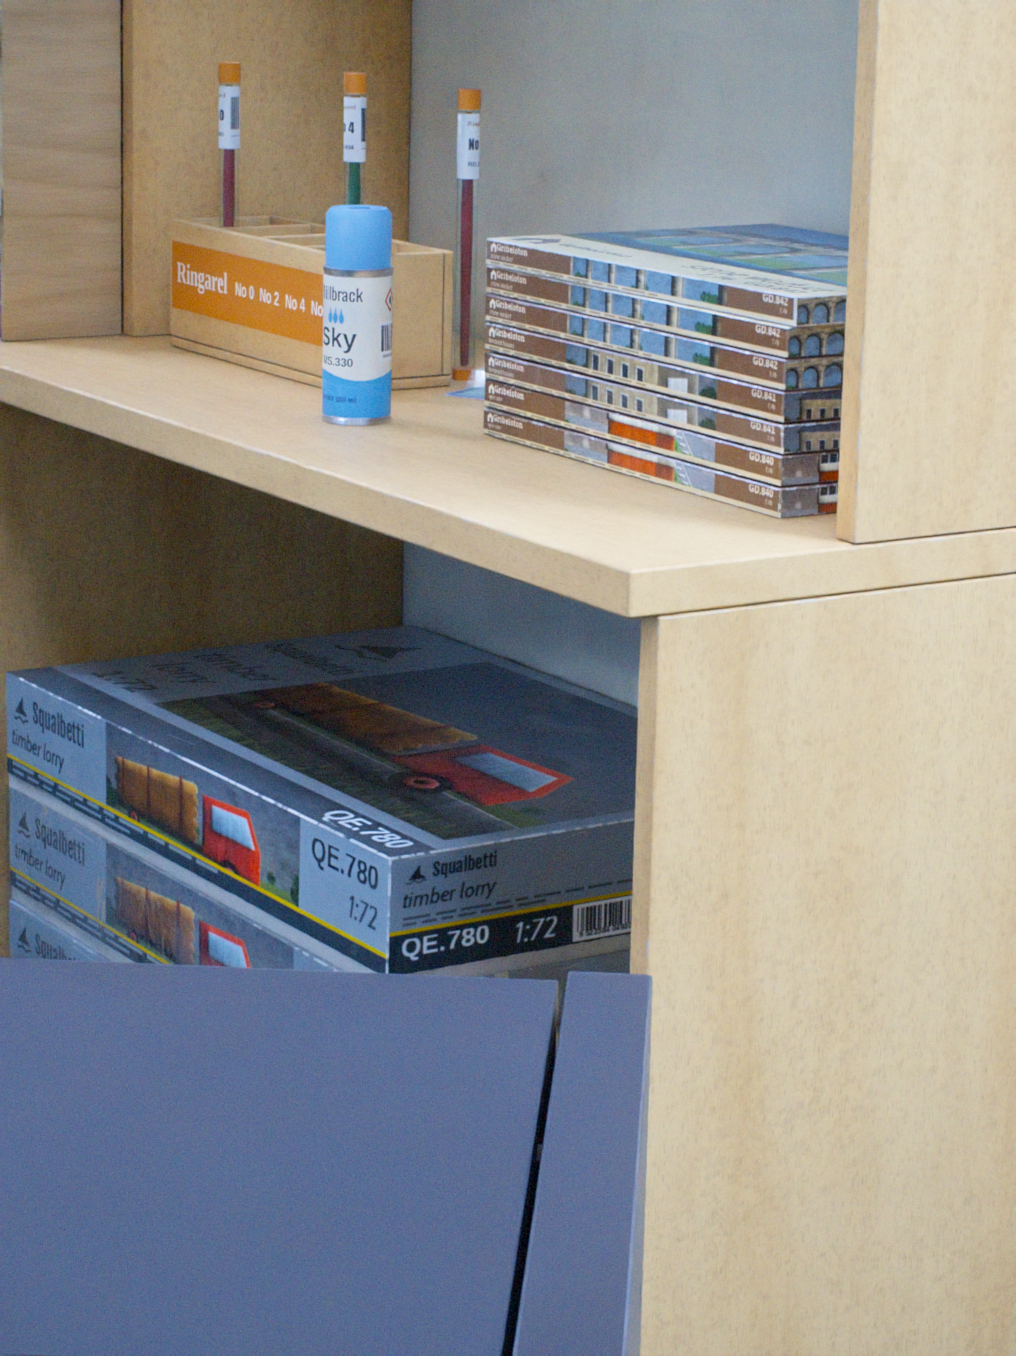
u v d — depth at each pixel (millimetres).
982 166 1893
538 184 2575
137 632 2687
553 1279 985
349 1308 971
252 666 2628
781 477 1964
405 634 2748
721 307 1998
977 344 1917
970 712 1972
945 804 1977
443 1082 1150
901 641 1933
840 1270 2010
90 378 2427
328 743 2408
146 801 2417
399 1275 994
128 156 2605
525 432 2186
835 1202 1996
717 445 2012
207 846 2345
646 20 2434
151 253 2624
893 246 1871
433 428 2249
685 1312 1953
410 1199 1050
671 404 2047
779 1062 1951
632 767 2362
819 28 2269
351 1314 967
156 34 2588
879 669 1929
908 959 1987
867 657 1922
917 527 1922
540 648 2643
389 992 1239
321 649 2690
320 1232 1024
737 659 1873
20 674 2586
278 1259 1003
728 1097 1936
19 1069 1153
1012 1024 2042
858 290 1873
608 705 2533
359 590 2787
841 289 1975
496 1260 1006
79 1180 1059
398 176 2726
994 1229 2071
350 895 2186
